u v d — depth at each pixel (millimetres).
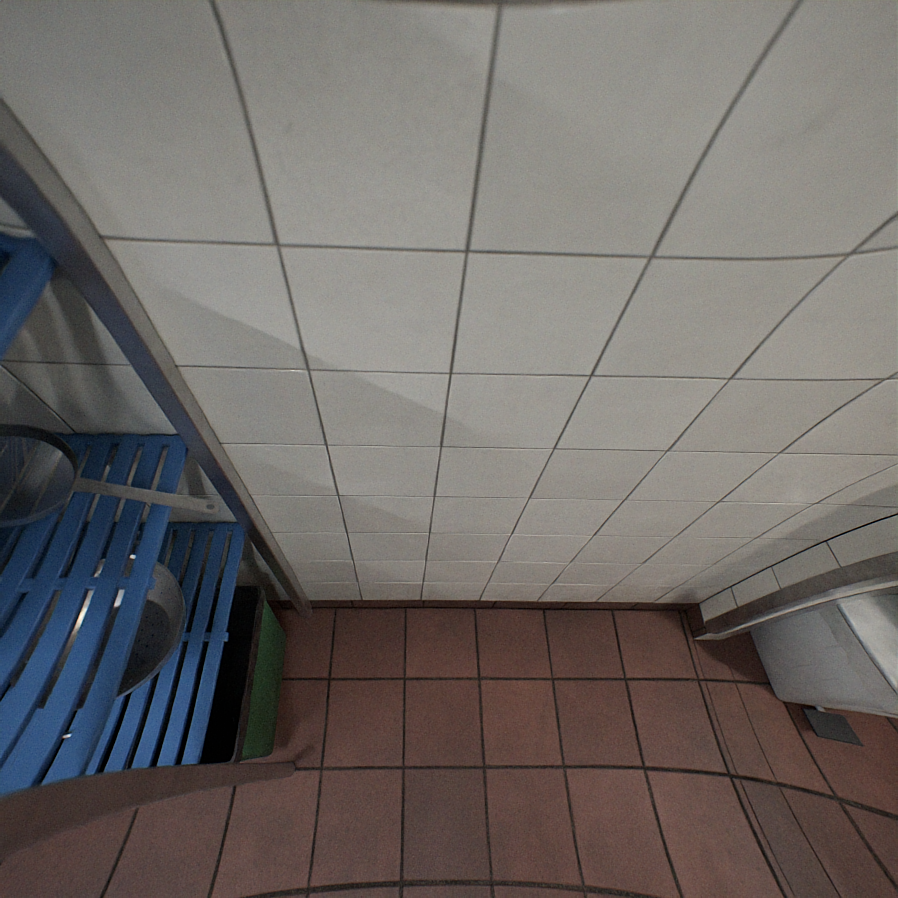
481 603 1802
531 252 556
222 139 453
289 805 1533
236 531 1150
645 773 1617
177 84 423
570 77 416
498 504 1106
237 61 408
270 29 393
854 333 669
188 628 1423
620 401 787
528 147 460
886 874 1591
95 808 574
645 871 1509
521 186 491
